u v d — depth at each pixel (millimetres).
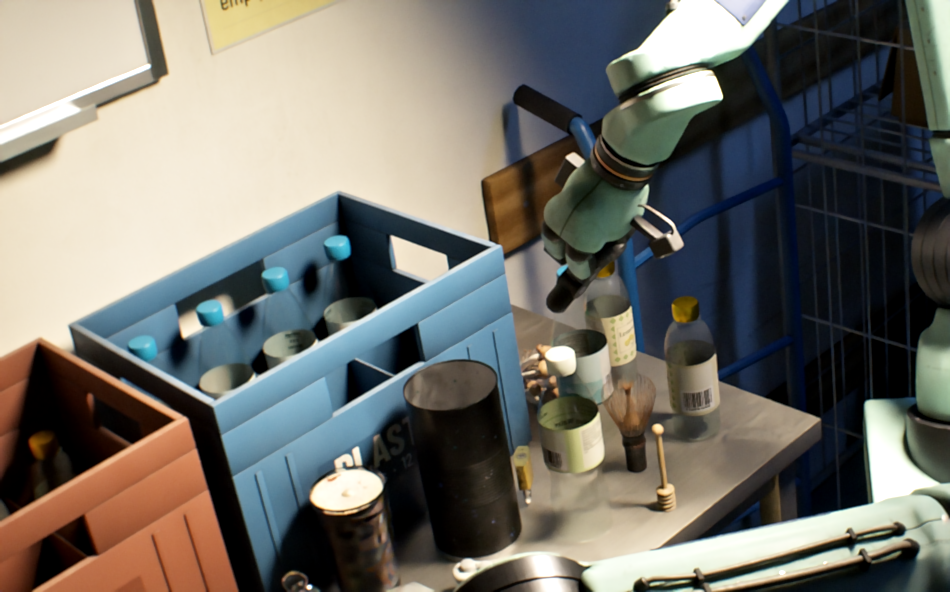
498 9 2153
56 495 1385
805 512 2667
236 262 1838
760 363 2857
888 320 2973
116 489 1437
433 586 1653
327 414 1619
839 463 2935
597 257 1489
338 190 1941
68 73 1662
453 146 2152
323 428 1619
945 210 1501
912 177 2389
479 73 2156
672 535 1699
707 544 994
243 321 1867
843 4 2749
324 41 1939
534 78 2240
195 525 1519
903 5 2900
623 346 1946
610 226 1416
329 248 1876
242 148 1882
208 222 1870
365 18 1980
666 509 1735
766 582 957
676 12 1348
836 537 994
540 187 2273
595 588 941
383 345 1923
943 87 1450
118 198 1763
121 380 1650
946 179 1503
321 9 1923
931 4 1434
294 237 1897
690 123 2502
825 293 2969
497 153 2220
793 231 2425
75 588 1422
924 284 1525
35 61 1627
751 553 980
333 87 1968
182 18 1772
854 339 3050
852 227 2986
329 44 1946
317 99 1953
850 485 2927
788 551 979
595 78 2338
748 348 2816
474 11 2120
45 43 1631
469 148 2176
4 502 1664
